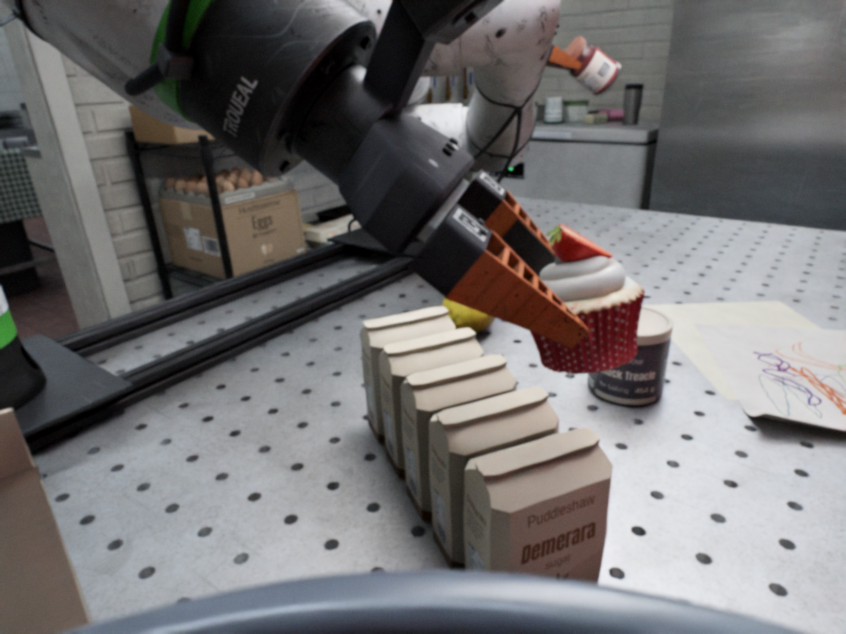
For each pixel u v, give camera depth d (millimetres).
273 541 463
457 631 88
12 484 199
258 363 751
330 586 92
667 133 2129
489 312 268
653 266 1052
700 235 1227
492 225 350
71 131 1564
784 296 899
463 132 1051
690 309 863
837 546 439
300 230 1861
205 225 1651
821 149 1865
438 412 427
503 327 828
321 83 274
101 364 764
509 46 675
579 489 342
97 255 1690
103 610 408
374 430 581
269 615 88
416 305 917
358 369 726
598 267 299
